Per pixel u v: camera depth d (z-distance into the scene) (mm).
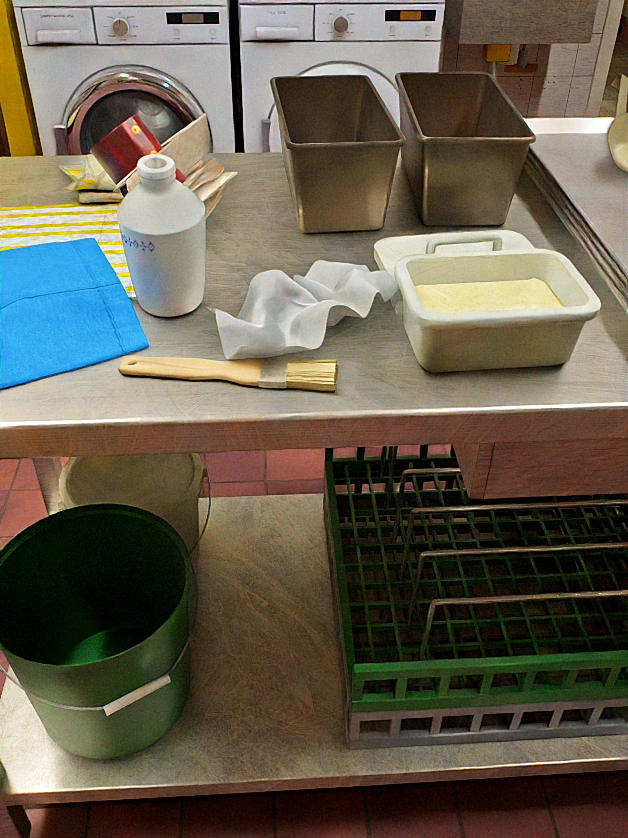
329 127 1098
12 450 679
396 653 1156
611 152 1012
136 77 2298
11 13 2381
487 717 1194
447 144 888
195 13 2238
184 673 1150
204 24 2258
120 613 1291
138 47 2288
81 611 1260
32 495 1866
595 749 1155
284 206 1007
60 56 2290
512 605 1358
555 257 758
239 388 705
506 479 822
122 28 2231
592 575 1262
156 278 753
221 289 841
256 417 675
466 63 2964
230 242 927
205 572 1409
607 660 1046
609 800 1316
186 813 1294
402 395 699
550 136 1131
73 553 1194
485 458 802
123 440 679
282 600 1362
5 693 1218
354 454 1990
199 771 1125
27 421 666
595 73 3002
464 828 1279
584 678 1230
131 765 1131
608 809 1304
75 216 969
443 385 711
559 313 678
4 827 1153
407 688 1098
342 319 797
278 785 1127
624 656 1048
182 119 2389
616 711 1203
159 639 1014
